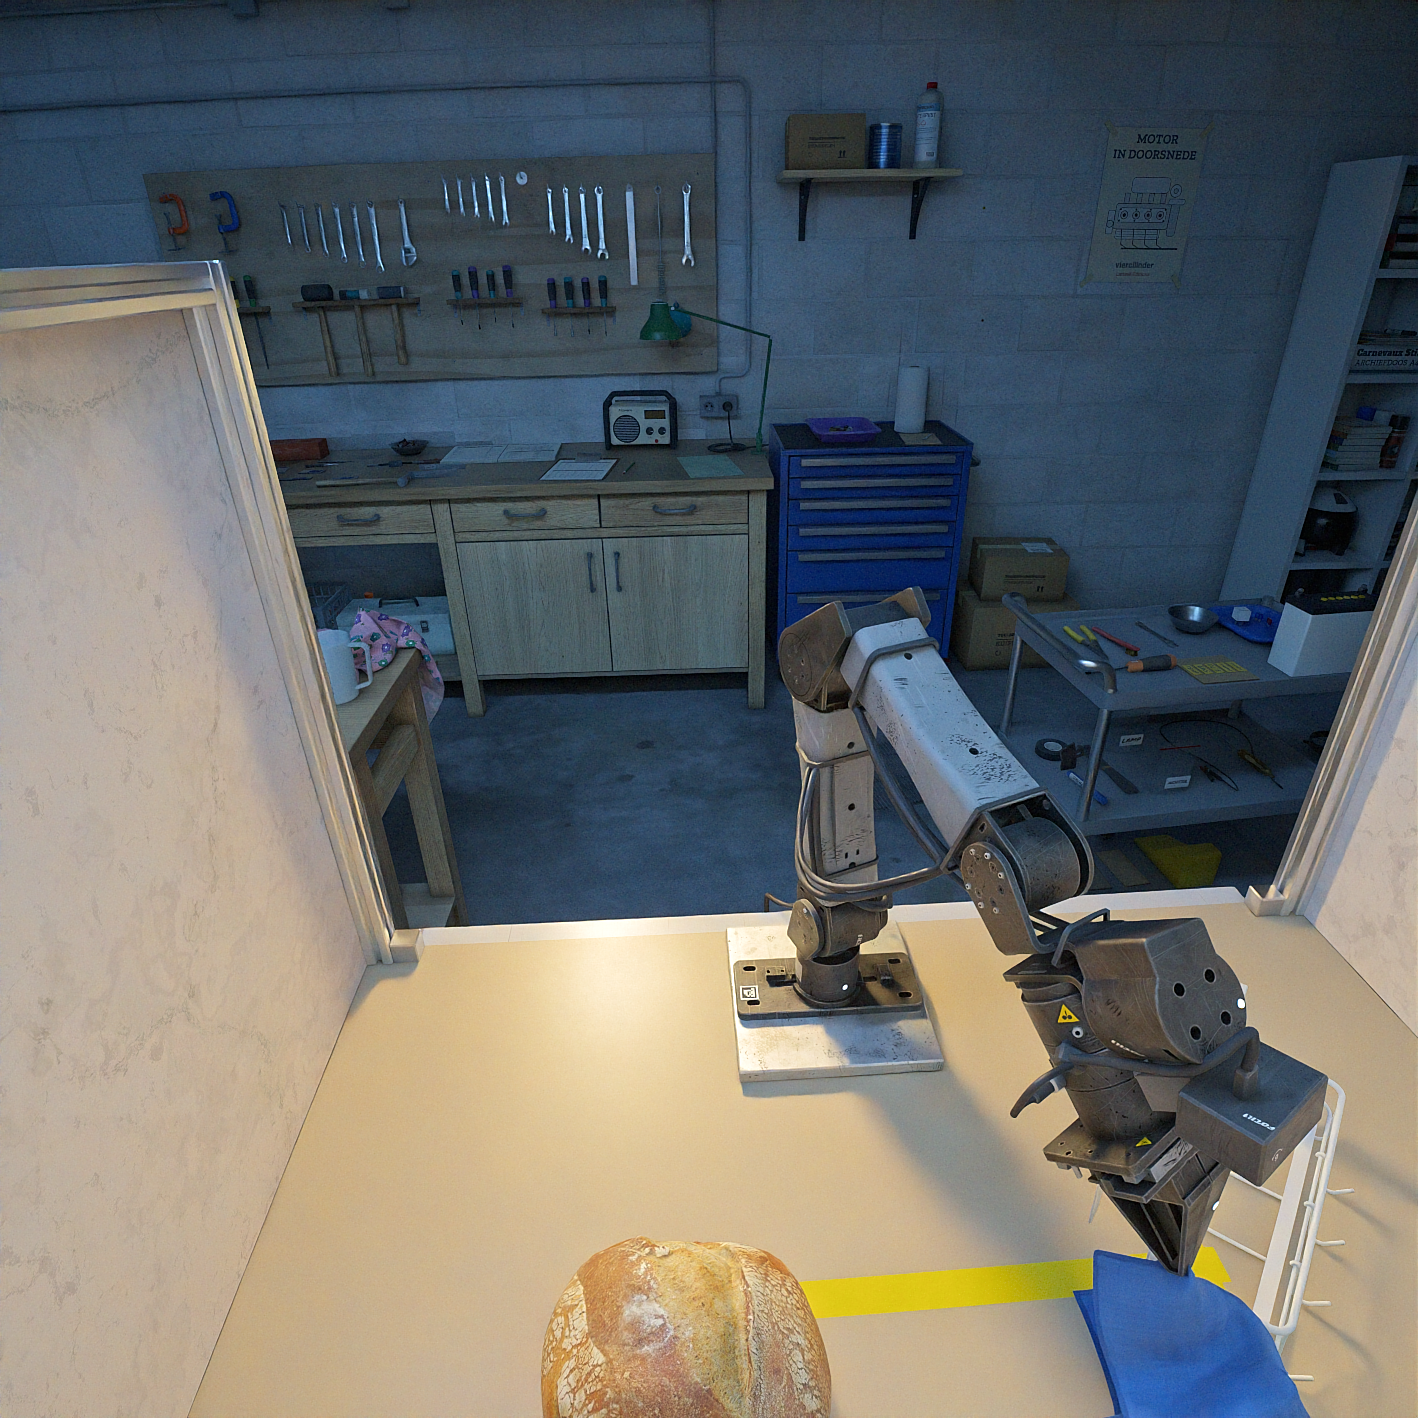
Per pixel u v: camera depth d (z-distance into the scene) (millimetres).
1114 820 1828
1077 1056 495
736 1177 729
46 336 492
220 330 643
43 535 486
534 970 946
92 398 532
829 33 2799
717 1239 683
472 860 2513
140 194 2956
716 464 2999
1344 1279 638
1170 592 3796
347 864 889
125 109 2834
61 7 2691
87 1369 484
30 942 463
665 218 3013
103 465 541
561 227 3017
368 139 2904
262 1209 698
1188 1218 481
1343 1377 581
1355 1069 805
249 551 725
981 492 3558
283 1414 577
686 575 3032
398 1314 635
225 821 674
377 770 1705
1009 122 2932
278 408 3318
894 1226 688
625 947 975
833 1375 595
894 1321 626
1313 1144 739
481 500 2884
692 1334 532
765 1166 737
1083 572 3740
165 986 584
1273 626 1992
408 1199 716
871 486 3039
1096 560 3715
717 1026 873
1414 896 835
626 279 3104
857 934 800
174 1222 578
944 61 2843
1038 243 3117
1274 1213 686
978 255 3131
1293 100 2912
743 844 2556
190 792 627
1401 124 2950
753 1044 834
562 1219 699
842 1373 596
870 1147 751
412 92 2844
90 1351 487
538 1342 618
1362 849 901
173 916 598
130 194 2954
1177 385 3370
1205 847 2096
